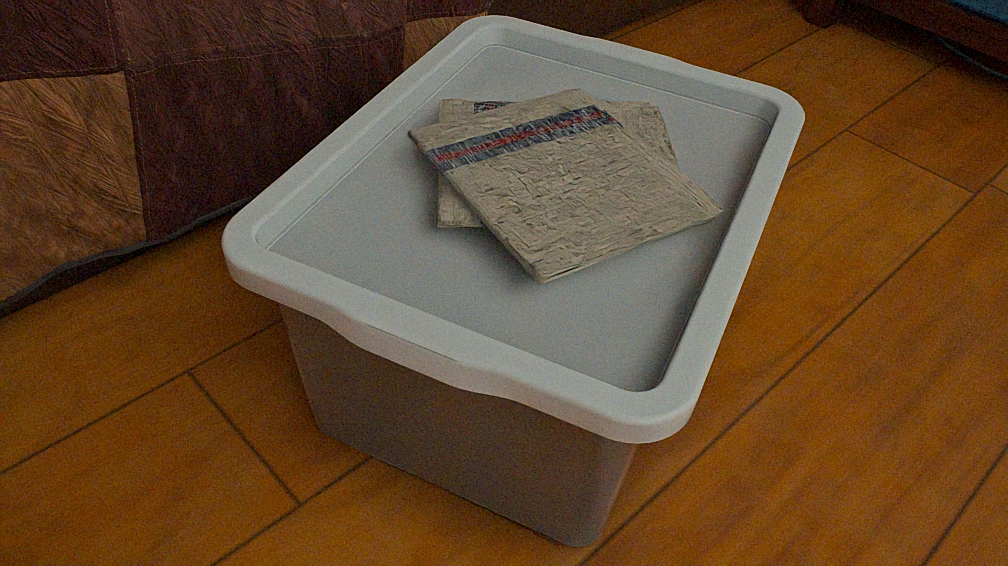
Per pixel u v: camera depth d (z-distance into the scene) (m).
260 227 0.587
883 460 0.740
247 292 0.858
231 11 0.743
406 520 0.675
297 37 0.799
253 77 0.790
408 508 0.683
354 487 0.695
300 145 0.874
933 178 1.074
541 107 0.709
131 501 0.674
